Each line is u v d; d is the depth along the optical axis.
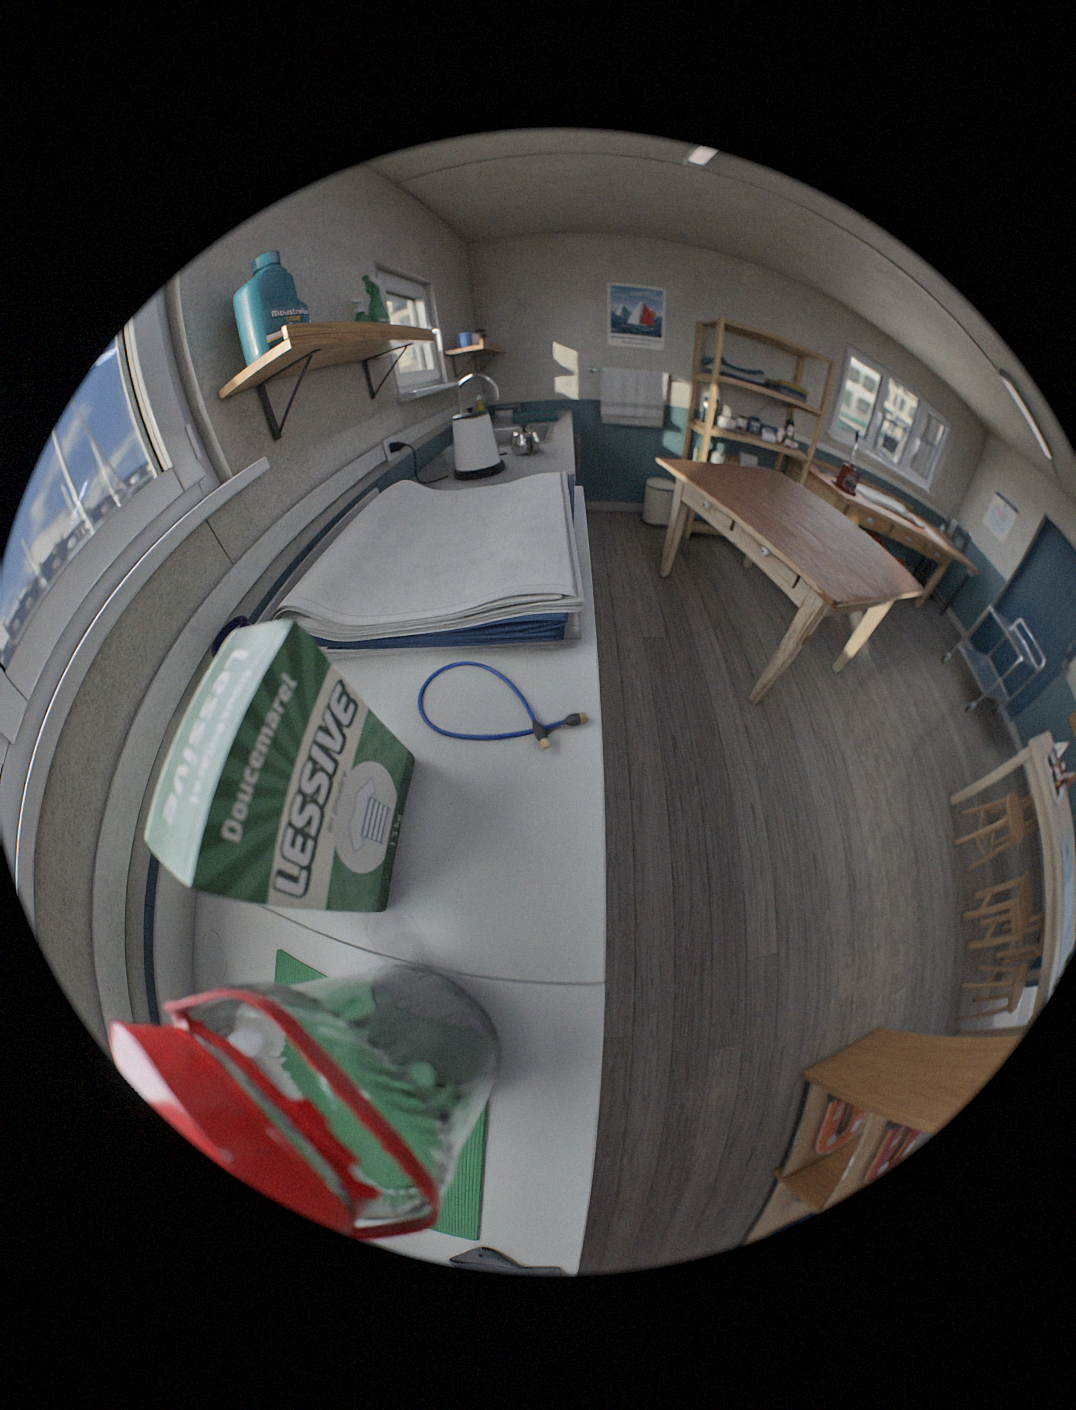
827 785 1.177
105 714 0.136
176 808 0.098
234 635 0.176
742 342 1.105
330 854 0.204
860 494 1.491
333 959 0.233
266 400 0.284
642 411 1.679
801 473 1.615
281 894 0.143
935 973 0.458
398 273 0.376
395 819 0.314
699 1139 0.361
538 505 0.558
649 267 0.729
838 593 0.766
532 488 0.610
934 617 1.905
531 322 1.194
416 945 0.254
